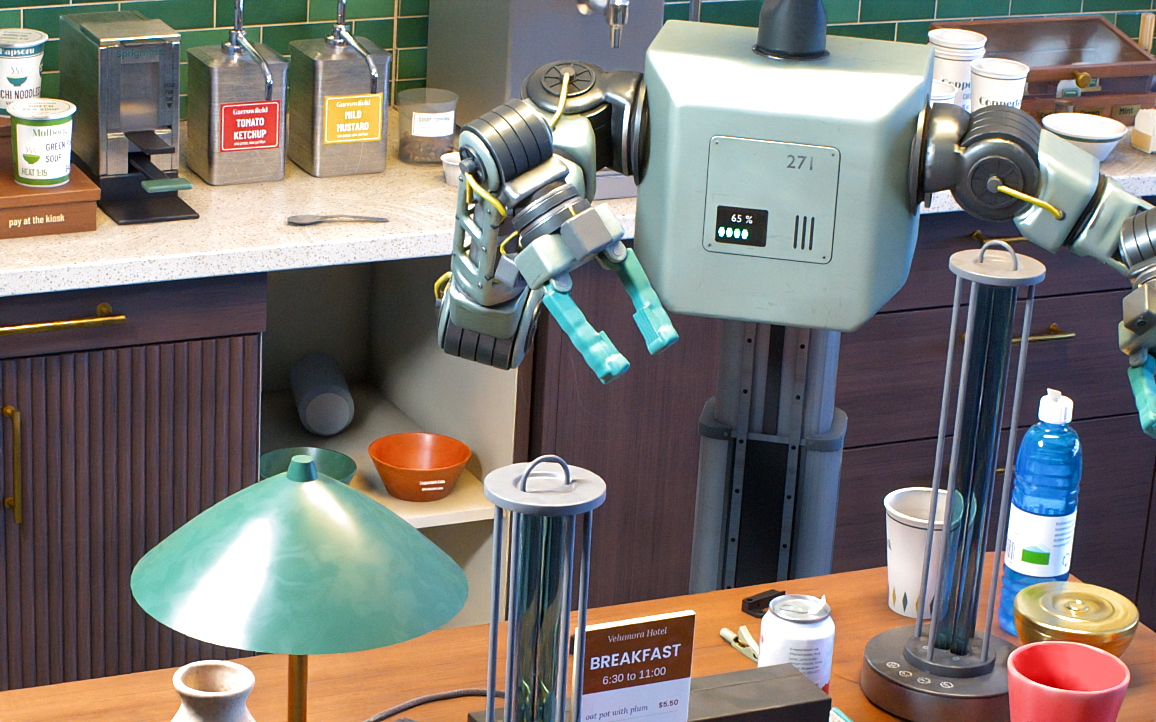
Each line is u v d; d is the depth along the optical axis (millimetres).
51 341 3902
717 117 3011
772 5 3029
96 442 3983
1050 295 4542
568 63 3094
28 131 3898
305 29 4514
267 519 2190
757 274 3064
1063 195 2990
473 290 2758
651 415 4320
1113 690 2580
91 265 3836
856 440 4484
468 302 2780
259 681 2744
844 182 3008
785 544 3382
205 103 4145
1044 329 4549
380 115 4231
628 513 4369
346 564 2175
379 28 4562
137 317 3938
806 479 3351
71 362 3925
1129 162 4520
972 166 2990
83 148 4100
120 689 2716
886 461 4522
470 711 2706
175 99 4047
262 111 4156
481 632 2864
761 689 2561
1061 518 2850
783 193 3025
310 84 4193
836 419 3385
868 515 4547
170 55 4020
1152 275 2721
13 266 3809
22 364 3898
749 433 3345
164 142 4003
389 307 4654
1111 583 4799
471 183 2585
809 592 2984
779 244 3046
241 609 2154
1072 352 4588
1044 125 4503
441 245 4029
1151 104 4725
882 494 4543
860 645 2872
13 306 3861
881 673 2732
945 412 2699
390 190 4190
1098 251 3010
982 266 2624
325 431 4522
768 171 3019
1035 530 2855
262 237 3963
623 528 4375
